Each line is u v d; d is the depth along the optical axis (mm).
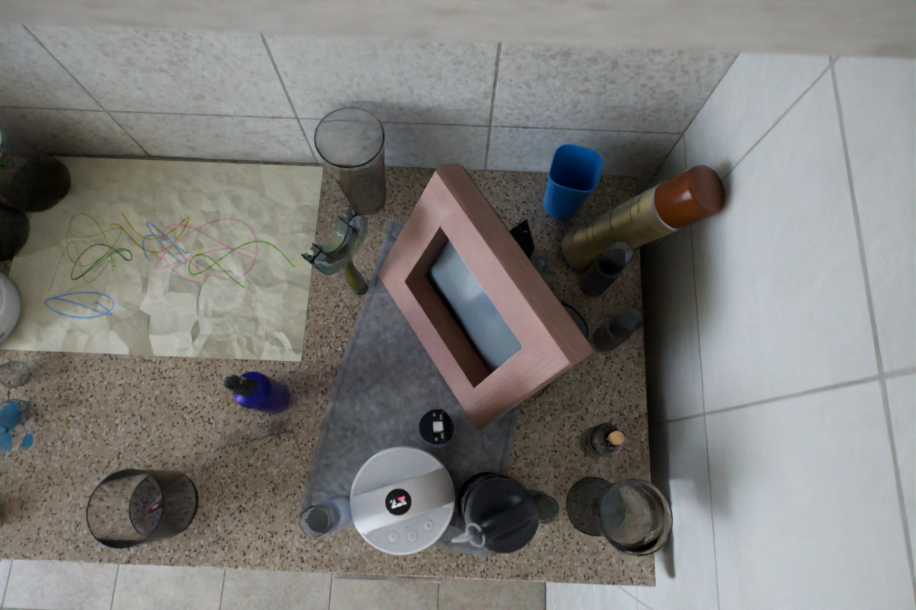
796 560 428
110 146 762
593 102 630
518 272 535
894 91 350
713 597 557
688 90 604
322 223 756
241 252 744
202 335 715
